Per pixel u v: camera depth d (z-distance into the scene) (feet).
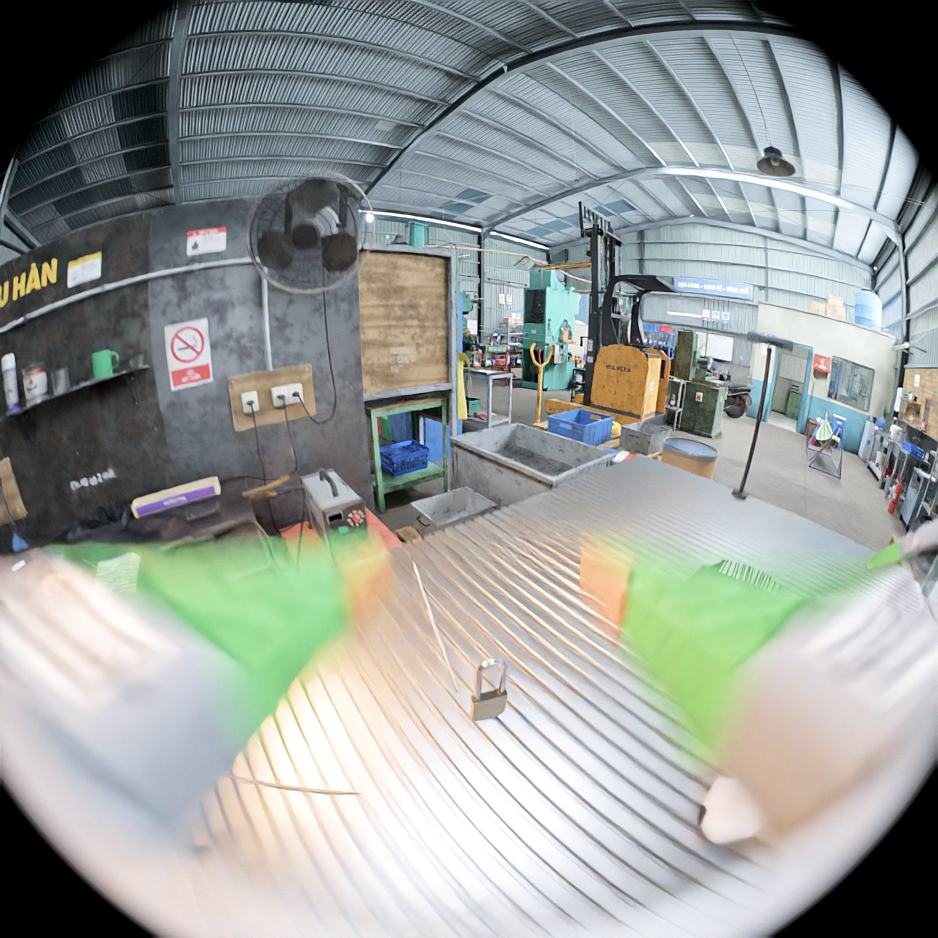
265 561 0.216
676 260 29.431
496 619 1.913
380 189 23.334
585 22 4.709
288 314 3.955
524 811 0.909
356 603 0.230
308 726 1.204
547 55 7.472
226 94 7.110
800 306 20.129
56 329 1.883
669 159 15.868
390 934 0.372
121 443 2.980
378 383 7.251
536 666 1.587
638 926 0.303
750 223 20.607
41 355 1.815
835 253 14.344
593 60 7.462
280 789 0.884
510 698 1.415
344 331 4.530
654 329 33.116
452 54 8.382
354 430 5.144
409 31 6.382
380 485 8.210
